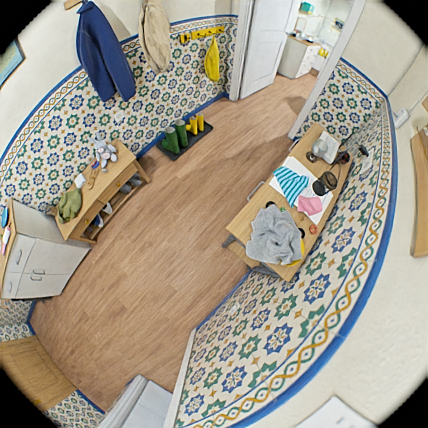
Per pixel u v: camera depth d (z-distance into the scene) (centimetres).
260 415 14.9
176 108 152.5
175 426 19.4
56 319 105.8
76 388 68.9
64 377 69.8
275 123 184.7
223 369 43.3
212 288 132.6
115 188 116.2
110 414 31.8
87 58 42.0
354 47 46.3
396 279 17.2
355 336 17.8
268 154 170.3
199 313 126.0
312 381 16.6
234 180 159.9
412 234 17.9
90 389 77.7
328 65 77.4
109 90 73.9
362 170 59.9
